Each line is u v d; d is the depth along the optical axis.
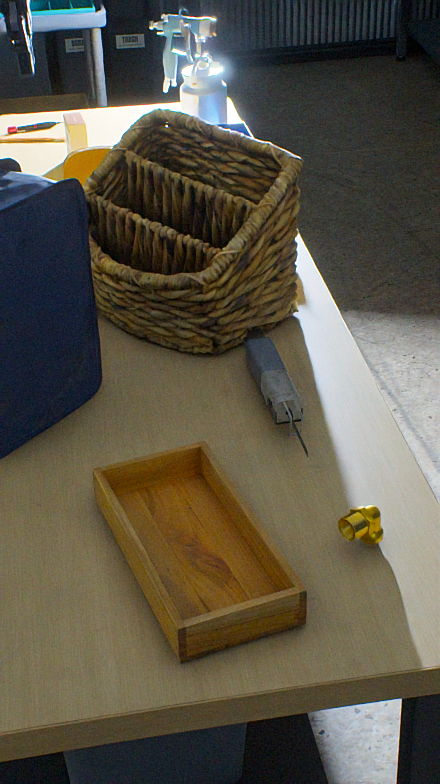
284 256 1.814
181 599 1.339
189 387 1.730
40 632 1.318
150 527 1.447
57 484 1.542
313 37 5.365
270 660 1.274
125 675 1.261
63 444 1.617
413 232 3.917
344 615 1.328
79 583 1.382
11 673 1.268
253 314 1.805
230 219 1.808
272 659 1.275
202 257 1.769
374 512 1.399
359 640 1.296
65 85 4.761
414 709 1.382
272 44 5.349
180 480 1.525
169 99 5.045
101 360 1.799
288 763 1.846
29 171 2.421
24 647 1.299
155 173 1.892
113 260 1.945
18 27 1.726
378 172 4.341
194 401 1.698
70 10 2.924
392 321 3.430
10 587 1.380
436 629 1.307
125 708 1.223
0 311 1.495
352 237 3.899
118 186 1.973
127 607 1.347
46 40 5.171
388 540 1.433
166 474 1.517
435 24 5.227
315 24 5.335
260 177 1.839
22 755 1.221
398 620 1.320
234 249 1.724
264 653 1.282
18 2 1.730
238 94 5.078
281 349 1.814
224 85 2.452
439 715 1.390
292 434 1.578
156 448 1.604
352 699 1.263
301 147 4.564
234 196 1.893
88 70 3.437
